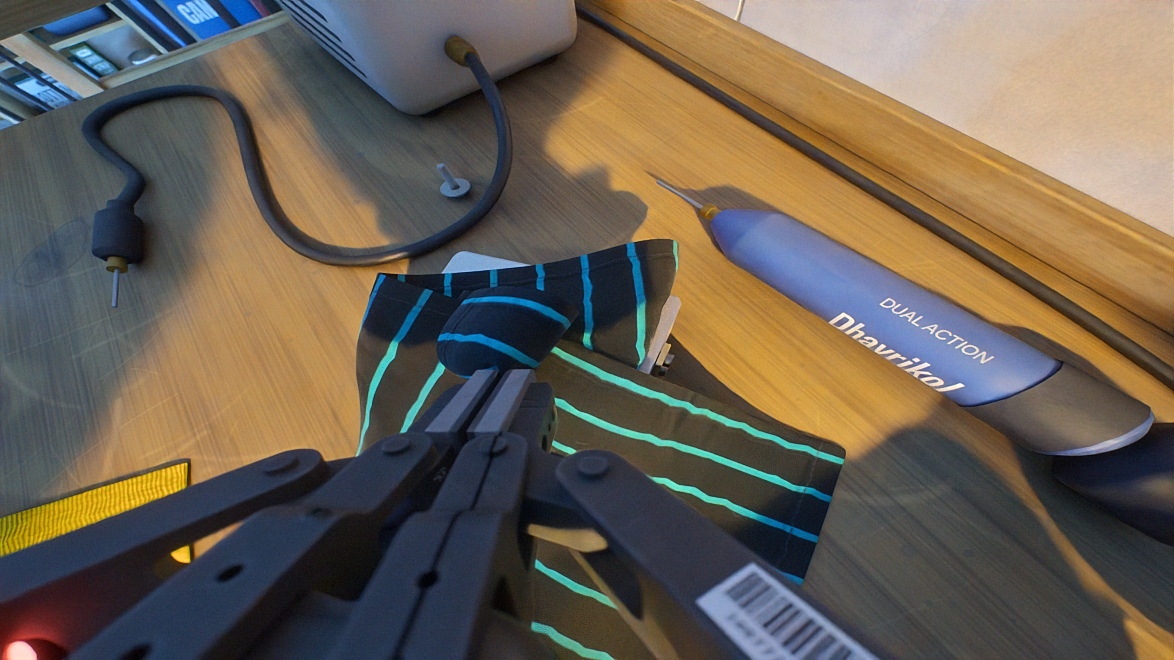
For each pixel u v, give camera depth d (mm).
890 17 168
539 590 137
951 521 140
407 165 243
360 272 213
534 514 65
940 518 141
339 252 220
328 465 72
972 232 185
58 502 175
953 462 148
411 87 225
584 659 127
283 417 183
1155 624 124
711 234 200
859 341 156
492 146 242
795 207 201
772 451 154
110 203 234
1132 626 124
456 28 211
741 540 143
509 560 51
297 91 285
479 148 242
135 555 52
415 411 133
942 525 140
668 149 226
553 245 207
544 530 67
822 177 207
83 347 212
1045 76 144
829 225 195
